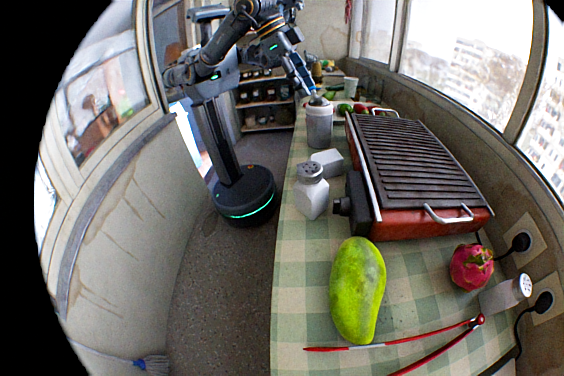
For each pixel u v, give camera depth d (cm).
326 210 33.3
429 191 25.9
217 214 136.0
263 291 98.1
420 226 23.7
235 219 115.5
